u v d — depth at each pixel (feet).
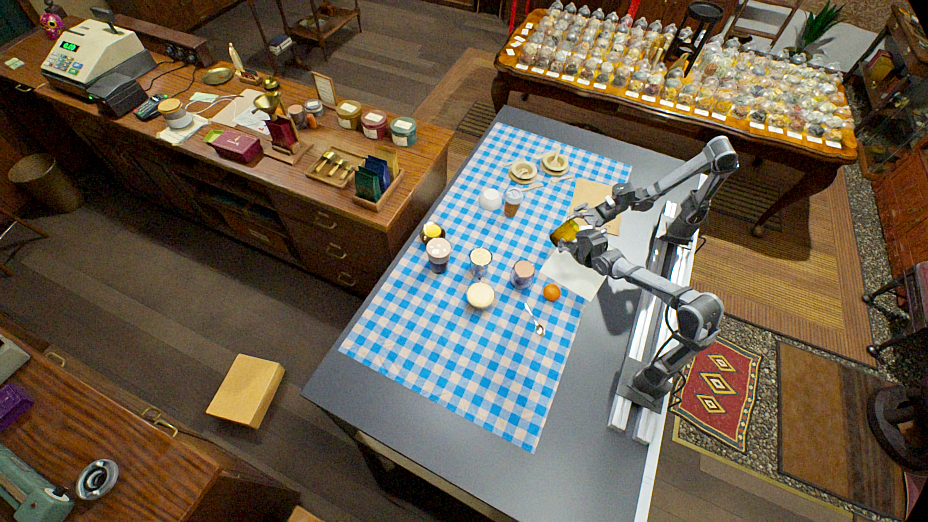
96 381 6.600
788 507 6.037
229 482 4.002
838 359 7.427
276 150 5.912
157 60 7.423
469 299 4.420
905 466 6.327
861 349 7.526
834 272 8.541
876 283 8.439
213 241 8.748
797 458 6.420
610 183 5.805
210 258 8.486
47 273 8.201
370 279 6.923
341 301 7.952
